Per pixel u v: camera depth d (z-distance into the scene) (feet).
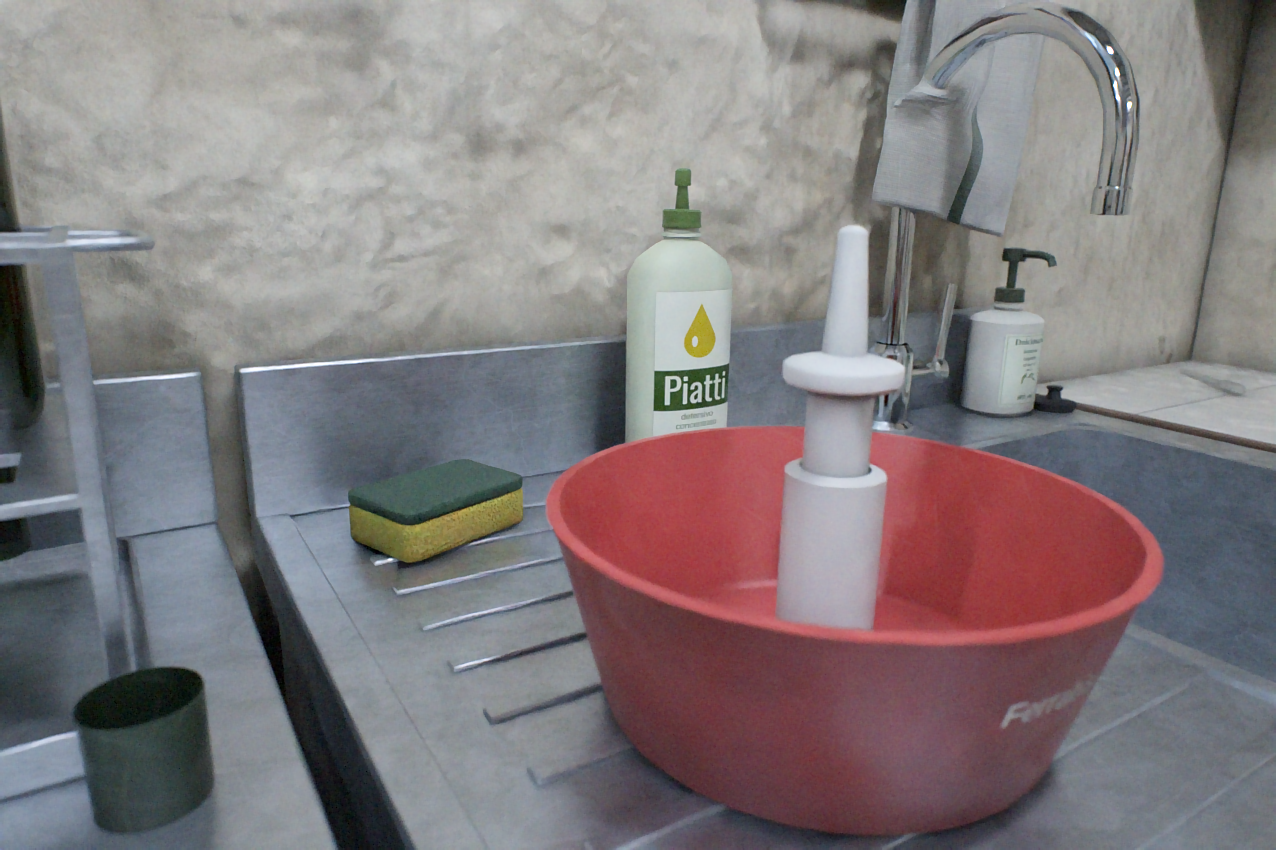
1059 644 0.834
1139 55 3.293
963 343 2.983
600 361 2.211
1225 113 3.722
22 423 1.577
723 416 2.145
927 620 1.413
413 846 0.915
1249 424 2.801
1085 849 0.943
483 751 1.092
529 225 2.108
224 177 1.733
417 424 1.984
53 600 1.418
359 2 1.795
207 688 1.197
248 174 1.755
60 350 0.921
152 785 0.916
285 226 1.814
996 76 2.516
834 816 0.926
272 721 1.125
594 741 1.116
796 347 2.566
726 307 2.070
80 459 0.954
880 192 2.391
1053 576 1.237
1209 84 3.602
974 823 0.980
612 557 1.332
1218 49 3.579
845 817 0.925
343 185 1.858
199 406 1.729
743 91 2.356
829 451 1.112
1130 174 1.950
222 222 1.749
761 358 2.502
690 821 0.969
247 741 1.083
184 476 1.743
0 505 0.925
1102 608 0.861
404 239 1.953
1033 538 1.293
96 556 0.983
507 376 2.080
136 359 1.721
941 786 0.904
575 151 2.130
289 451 1.843
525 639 1.354
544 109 2.063
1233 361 3.869
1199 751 1.118
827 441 1.111
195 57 1.662
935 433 2.618
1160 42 3.347
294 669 1.751
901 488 1.480
